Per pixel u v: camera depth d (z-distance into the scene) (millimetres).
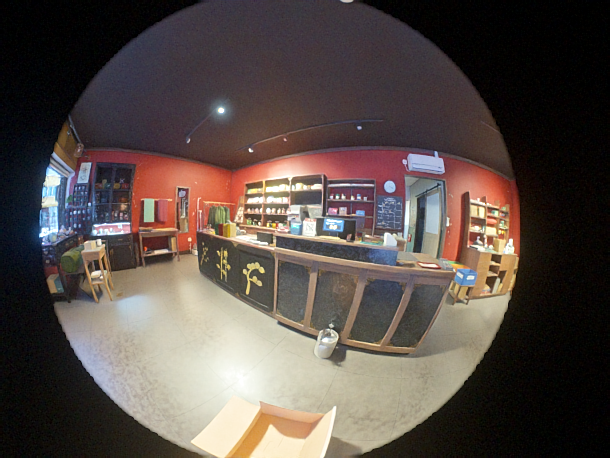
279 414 300
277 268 1272
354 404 327
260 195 3870
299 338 1123
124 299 981
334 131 2002
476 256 693
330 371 694
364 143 2171
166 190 2812
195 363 653
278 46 524
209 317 1297
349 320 906
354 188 2523
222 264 1892
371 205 2372
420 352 517
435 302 517
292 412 267
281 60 707
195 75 724
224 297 1771
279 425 243
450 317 662
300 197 3207
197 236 2313
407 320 641
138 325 748
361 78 752
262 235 1581
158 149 2213
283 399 467
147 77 405
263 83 1052
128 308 884
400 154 1896
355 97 1086
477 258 657
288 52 598
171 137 1908
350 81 850
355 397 386
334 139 2278
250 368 739
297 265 1171
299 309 1178
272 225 3291
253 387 558
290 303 1229
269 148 2940
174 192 3015
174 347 729
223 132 2137
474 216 880
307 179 3079
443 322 676
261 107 1521
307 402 431
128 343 464
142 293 1294
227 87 1052
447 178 1326
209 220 3904
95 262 982
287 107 1517
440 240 1633
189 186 3365
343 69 706
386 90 771
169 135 1817
